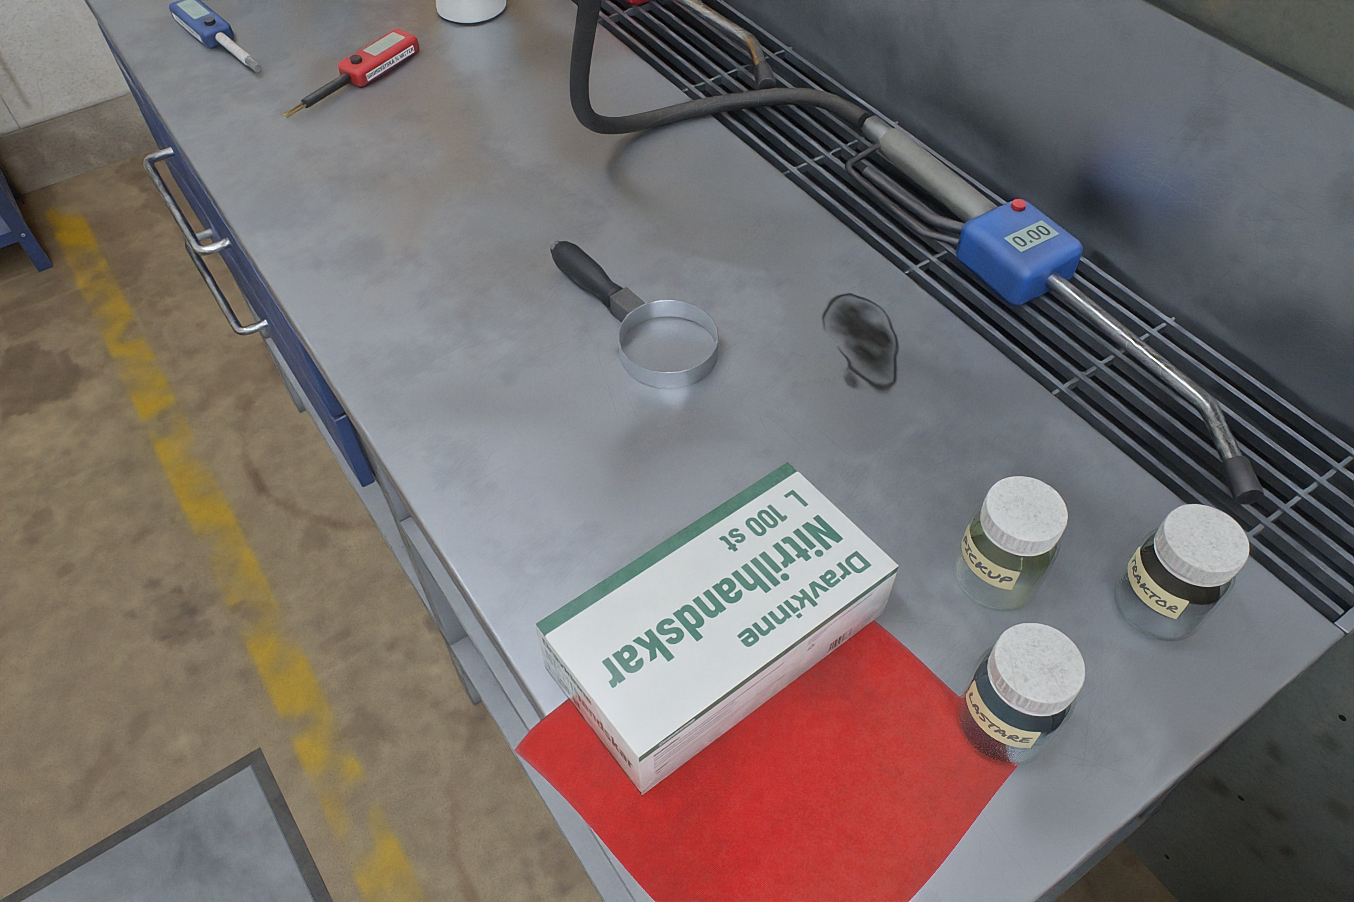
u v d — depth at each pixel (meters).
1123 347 0.925
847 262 1.031
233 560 1.874
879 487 0.856
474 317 0.986
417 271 1.028
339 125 1.185
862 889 0.657
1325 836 1.176
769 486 0.773
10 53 2.325
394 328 0.978
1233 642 0.765
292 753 1.645
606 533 0.830
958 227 1.019
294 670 1.736
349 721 1.678
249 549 1.888
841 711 0.732
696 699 0.664
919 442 0.886
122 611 1.809
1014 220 0.991
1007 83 1.027
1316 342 0.873
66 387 2.143
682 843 0.676
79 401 2.118
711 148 1.152
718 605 0.708
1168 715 0.729
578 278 0.993
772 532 0.747
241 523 1.924
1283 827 1.229
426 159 1.143
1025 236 0.975
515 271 1.027
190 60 1.274
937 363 0.944
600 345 0.962
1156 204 0.944
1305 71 0.800
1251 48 0.828
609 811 0.688
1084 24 0.921
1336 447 0.885
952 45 1.065
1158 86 0.887
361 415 0.910
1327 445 0.892
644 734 0.649
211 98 1.221
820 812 0.688
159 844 1.552
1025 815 0.686
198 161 1.144
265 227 1.072
